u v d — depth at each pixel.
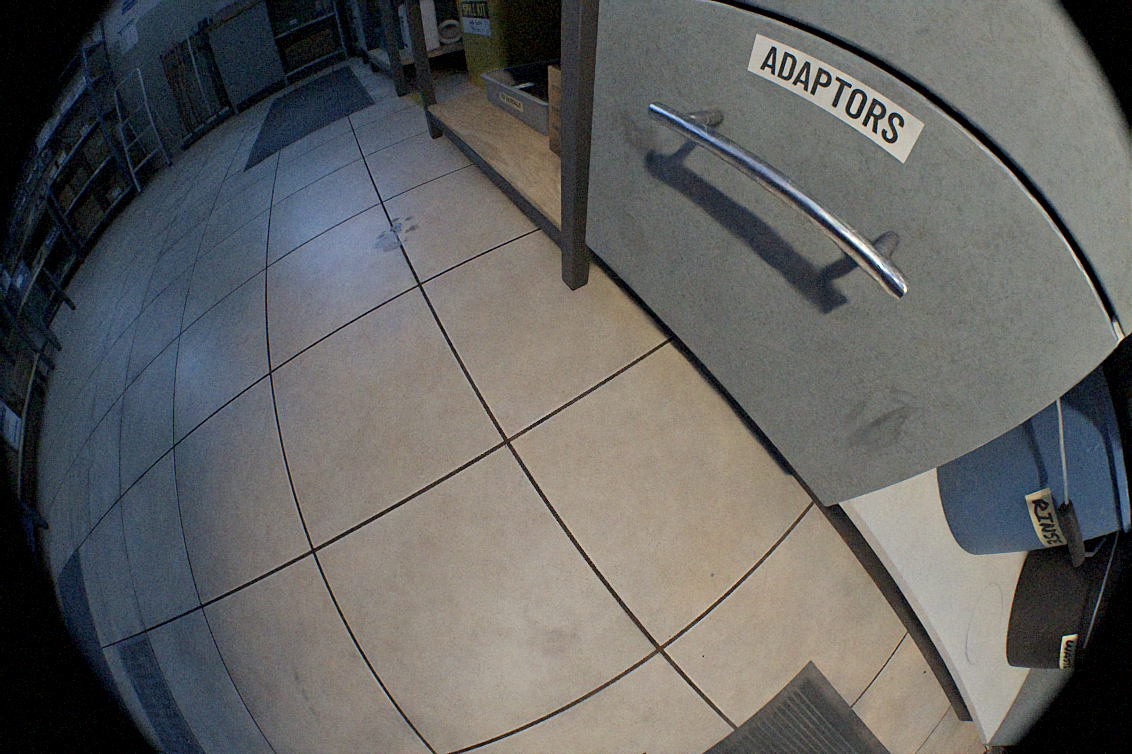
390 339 0.478
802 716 0.214
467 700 0.244
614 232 0.359
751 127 0.172
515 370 0.461
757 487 0.386
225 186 0.803
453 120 0.659
